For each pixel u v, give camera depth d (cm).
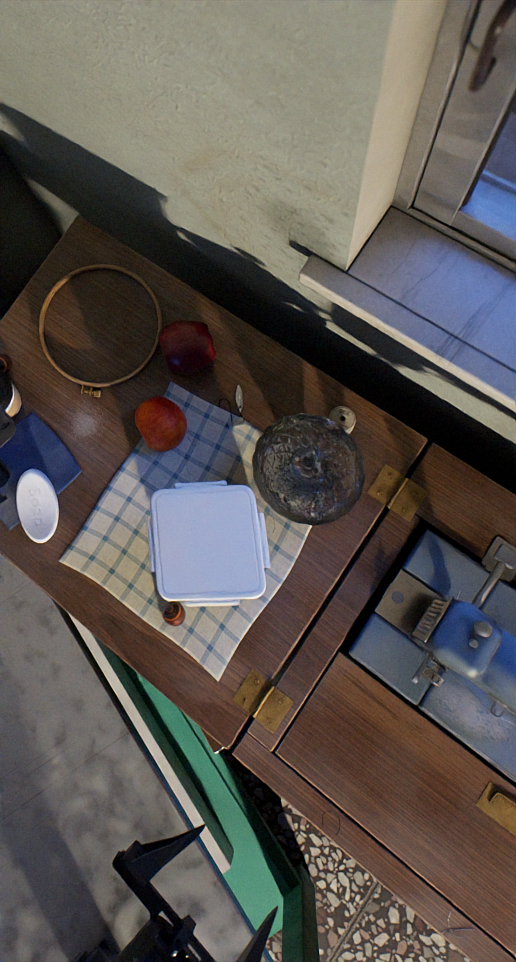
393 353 120.8
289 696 116.0
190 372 128.4
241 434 127.9
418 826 108.3
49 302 141.6
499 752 108.1
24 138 152.9
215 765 169.1
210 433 129.0
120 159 125.2
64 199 176.7
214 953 113.6
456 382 113.7
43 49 105.6
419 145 89.0
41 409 136.4
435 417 136.0
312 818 111.2
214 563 105.8
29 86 123.1
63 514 130.6
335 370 152.4
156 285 138.1
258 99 79.2
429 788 109.2
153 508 109.5
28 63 114.2
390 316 101.2
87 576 127.0
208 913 115.1
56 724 126.6
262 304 145.3
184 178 113.6
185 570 106.3
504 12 61.8
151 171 120.4
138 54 88.1
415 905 105.9
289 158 86.2
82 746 124.9
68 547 128.8
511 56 69.5
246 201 105.6
